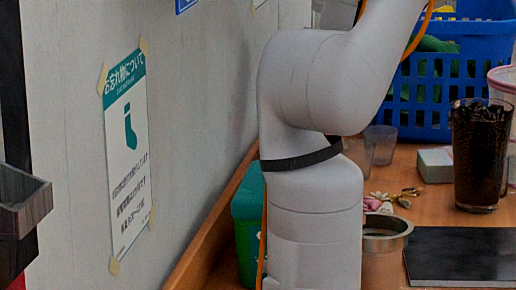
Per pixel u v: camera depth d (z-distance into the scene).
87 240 0.864
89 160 0.859
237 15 1.439
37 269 0.758
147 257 1.047
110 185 0.914
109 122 0.903
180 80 1.144
